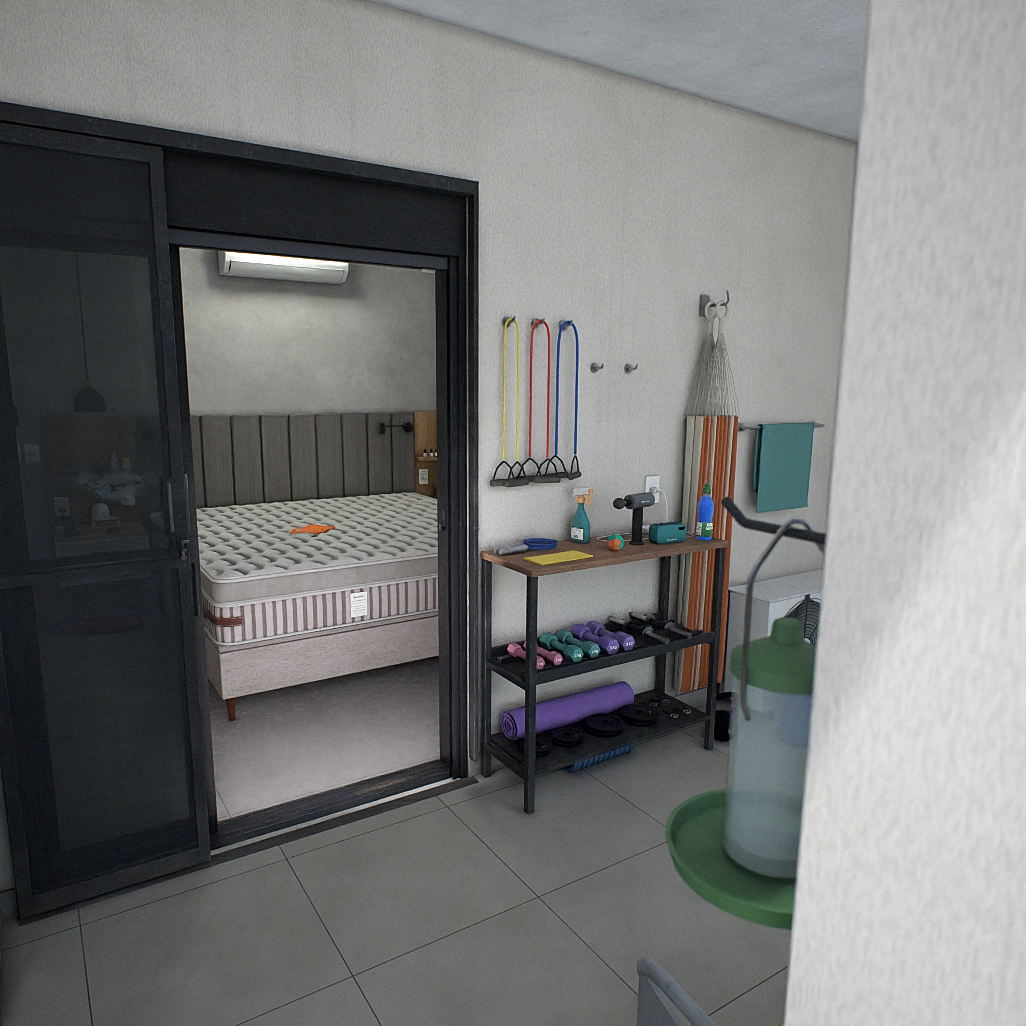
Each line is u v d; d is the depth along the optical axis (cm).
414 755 323.1
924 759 37.7
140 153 207.3
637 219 308.7
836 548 40.8
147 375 217.3
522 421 293.8
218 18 216.5
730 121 327.7
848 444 39.7
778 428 361.7
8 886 221.9
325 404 565.3
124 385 214.5
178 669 236.7
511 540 299.7
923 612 37.1
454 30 254.8
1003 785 34.7
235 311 521.2
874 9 36.4
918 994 39.1
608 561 280.2
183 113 215.6
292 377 549.1
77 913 225.2
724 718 335.7
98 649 221.6
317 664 369.8
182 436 239.3
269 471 546.3
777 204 351.2
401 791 294.3
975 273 33.7
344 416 570.7
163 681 235.0
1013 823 34.4
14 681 213.0
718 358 345.9
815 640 387.7
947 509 35.7
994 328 33.3
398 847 259.2
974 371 34.1
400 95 248.4
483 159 267.9
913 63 35.1
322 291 551.1
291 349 545.6
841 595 40.8
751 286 350.2
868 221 37.7
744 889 54.3
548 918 225.5
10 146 192.3
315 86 233.7
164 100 212.5
